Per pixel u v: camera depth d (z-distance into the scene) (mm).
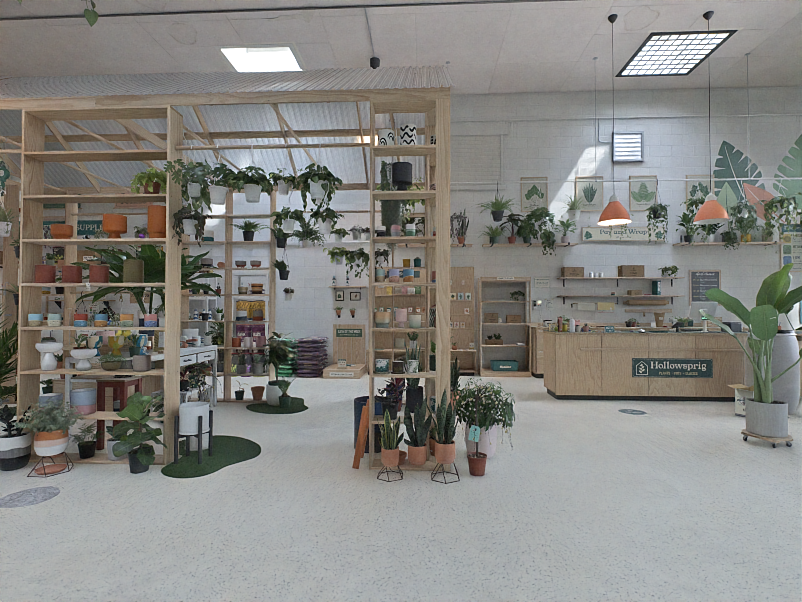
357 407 3683
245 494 2824
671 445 3873
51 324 3437
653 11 6068
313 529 2373
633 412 5132
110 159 3580
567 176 8273
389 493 2843
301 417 4864
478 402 3391
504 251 8307
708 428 4438
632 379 5782
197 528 2382
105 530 2359
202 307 8595
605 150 8246
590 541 2255
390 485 2974
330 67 7480
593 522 2458
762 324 3731
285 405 5289
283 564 2046
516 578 1942
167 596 1815
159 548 2181
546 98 8324
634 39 6694
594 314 8196
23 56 7173
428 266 3433
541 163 8304
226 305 5708
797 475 3169
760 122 8107
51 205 8767
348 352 8416
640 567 2027
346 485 2972
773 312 3630
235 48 6927
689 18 6213
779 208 6946
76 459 3425
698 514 2557
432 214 3721
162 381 5454
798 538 2289
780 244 8022
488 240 8327
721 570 2004
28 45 6875
